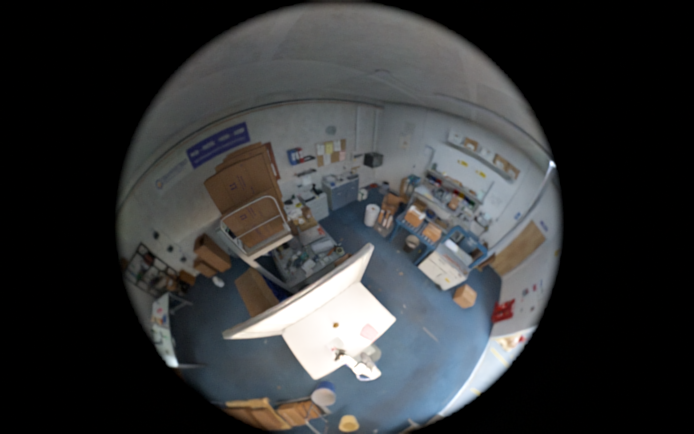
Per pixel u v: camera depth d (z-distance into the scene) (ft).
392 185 14.059
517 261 3.452
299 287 5.163
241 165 1.785
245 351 3.636
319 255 5.667
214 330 3.896
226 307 5.435
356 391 2.534
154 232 2.461
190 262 5.785
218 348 3.035
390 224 9.412
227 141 4.499
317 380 3.097
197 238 5.537
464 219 6.858
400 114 8.374
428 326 4.815
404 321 5.383
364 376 3.258
